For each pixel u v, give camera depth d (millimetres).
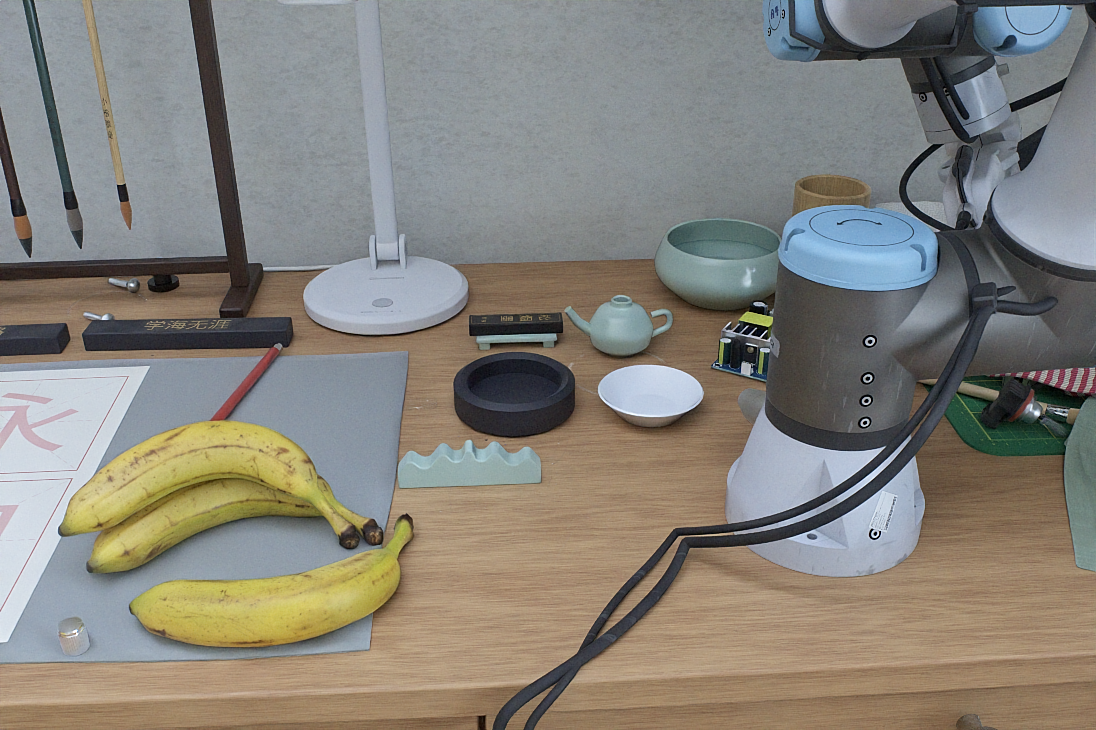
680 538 701
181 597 598
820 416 638
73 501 642
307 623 597
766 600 647
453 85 1047
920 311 608
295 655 606
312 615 597
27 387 880
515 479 755
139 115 1042
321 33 1016
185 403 856
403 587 659
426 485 753
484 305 1021
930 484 753
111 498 643
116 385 882
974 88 770
